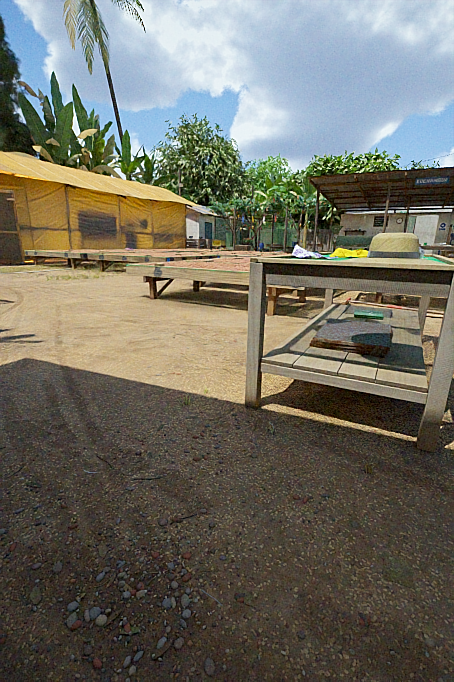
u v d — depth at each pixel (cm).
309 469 117.1
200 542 87.9
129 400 165.6
